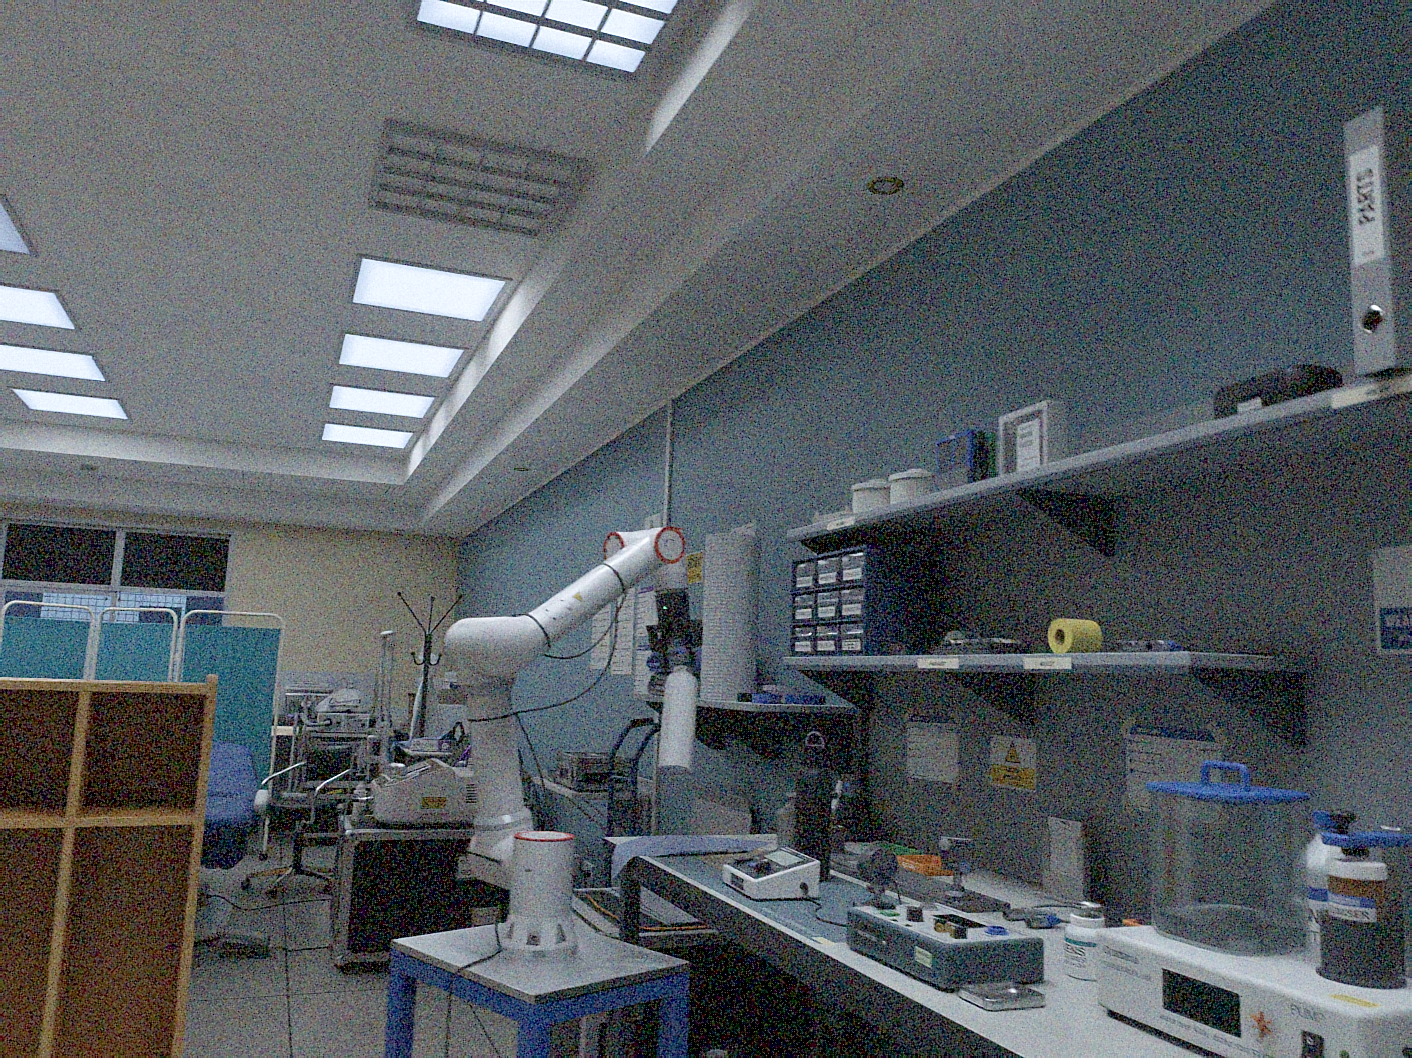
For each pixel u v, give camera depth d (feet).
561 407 16.038
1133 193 6.943
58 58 9.588
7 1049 10.005
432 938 6.991
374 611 31.090
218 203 12.497
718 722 10.839
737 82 8.371
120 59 9.568
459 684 7.123
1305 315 5.678
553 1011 5.930
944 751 8.150
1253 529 5.725
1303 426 4.786
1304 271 5.706
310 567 30.603
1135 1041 3.942
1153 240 6.744
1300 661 5.265
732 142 9.306
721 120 8.947
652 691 12.030
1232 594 5.816
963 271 8.666
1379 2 5.427
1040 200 7.824
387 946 15.175
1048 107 7.329
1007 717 7.497
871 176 8.414
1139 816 6.300
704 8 8.414
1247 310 6.029
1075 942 4.792
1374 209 4.218
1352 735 5.107
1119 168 7.083
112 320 16.964
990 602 7.783
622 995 6.269
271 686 23.929
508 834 7.036
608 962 6.560
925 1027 4.283
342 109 10.290
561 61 9.205
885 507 7.663
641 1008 8.586
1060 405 6.649
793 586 9.021
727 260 10.200
